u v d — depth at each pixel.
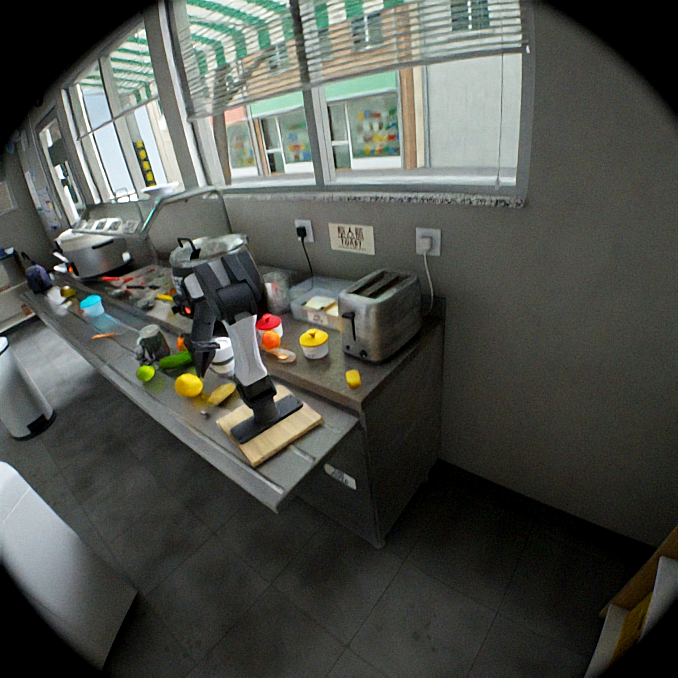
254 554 1.507
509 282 1.070
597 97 0.698
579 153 0.786
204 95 1.428
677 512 1.065
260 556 1.497
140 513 1.729
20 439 2.291
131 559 1.514
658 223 0.754
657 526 1.142
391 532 1.532
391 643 1.165
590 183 0.806
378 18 0.892
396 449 1.224
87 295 2.156
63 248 2.082
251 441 0.900
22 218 4.126
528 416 1.275
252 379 0.862
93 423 2.386
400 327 1.063
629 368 0.967
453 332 1.290
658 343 0.884
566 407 1.160
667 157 0.670
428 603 1.267
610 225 0.825
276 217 1.540
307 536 1.558
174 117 1.600
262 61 1.192
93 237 2.083
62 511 1.759
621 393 1.017
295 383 1.093
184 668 1.126
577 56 0.672
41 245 4.427
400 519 1.579
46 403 2.473
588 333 0.996
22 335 3.972
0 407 2.143
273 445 0.880
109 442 2.204
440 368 1.365
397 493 1.353
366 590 1.336
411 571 1.378
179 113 1.564
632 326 0.909
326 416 0.975
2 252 3.823
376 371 1.035
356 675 1.088
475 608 1.227
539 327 1.083
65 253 2.110
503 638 1.125
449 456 1.658
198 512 1.713
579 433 1.176
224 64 1.293
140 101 1.722
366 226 1.278
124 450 2.130
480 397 1.367
